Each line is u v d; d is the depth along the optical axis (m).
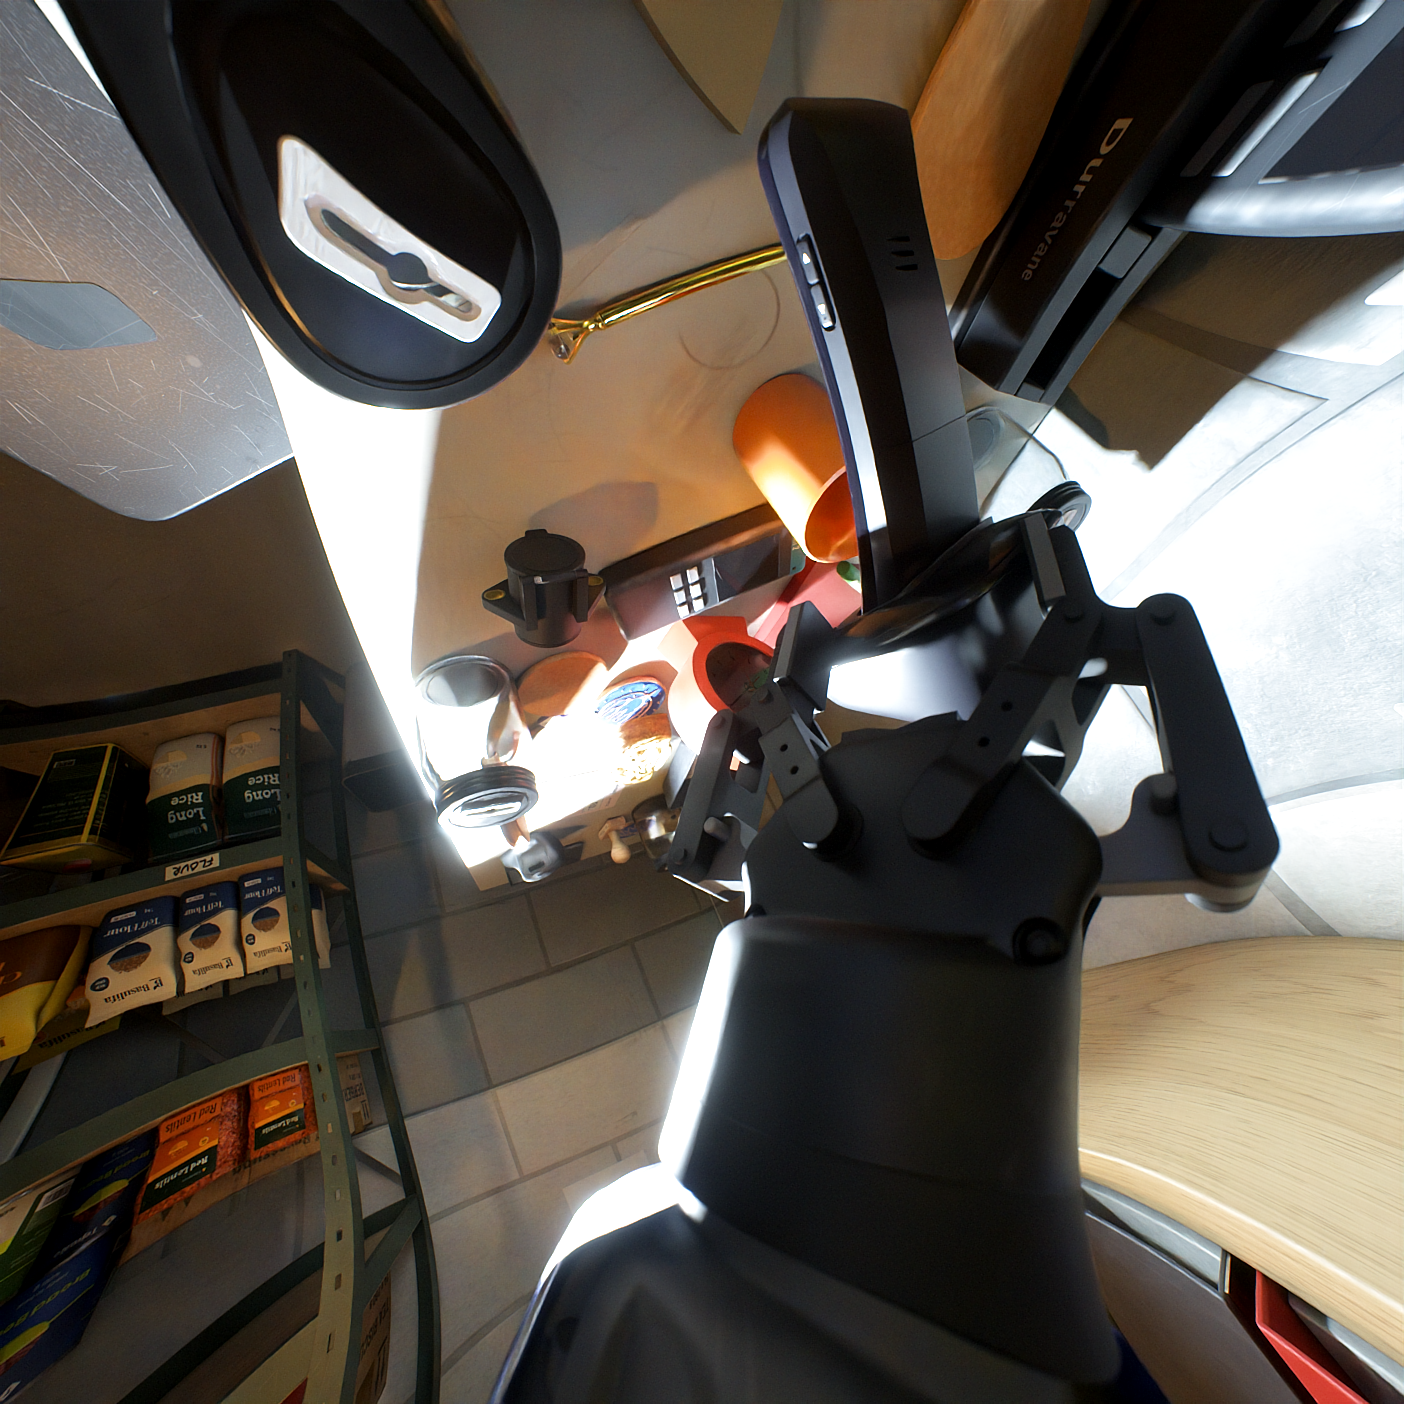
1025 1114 0.052
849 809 0.111
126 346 0.270
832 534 0.297
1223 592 0.290
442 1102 0.947
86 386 0.278
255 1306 0.695
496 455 0.242
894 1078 0.056
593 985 1.193
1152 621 0.080
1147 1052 0.259
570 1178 0.928
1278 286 0.241
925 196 0.182
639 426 0.262
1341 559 0.238
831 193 0.089
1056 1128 0.053
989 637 0.128
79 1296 0.608
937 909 0.085
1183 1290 0.174
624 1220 0.057
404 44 0.063
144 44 0.060
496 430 0.230
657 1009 1.202
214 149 0.065
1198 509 0.292
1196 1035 0.248
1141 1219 0.196
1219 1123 0.195
